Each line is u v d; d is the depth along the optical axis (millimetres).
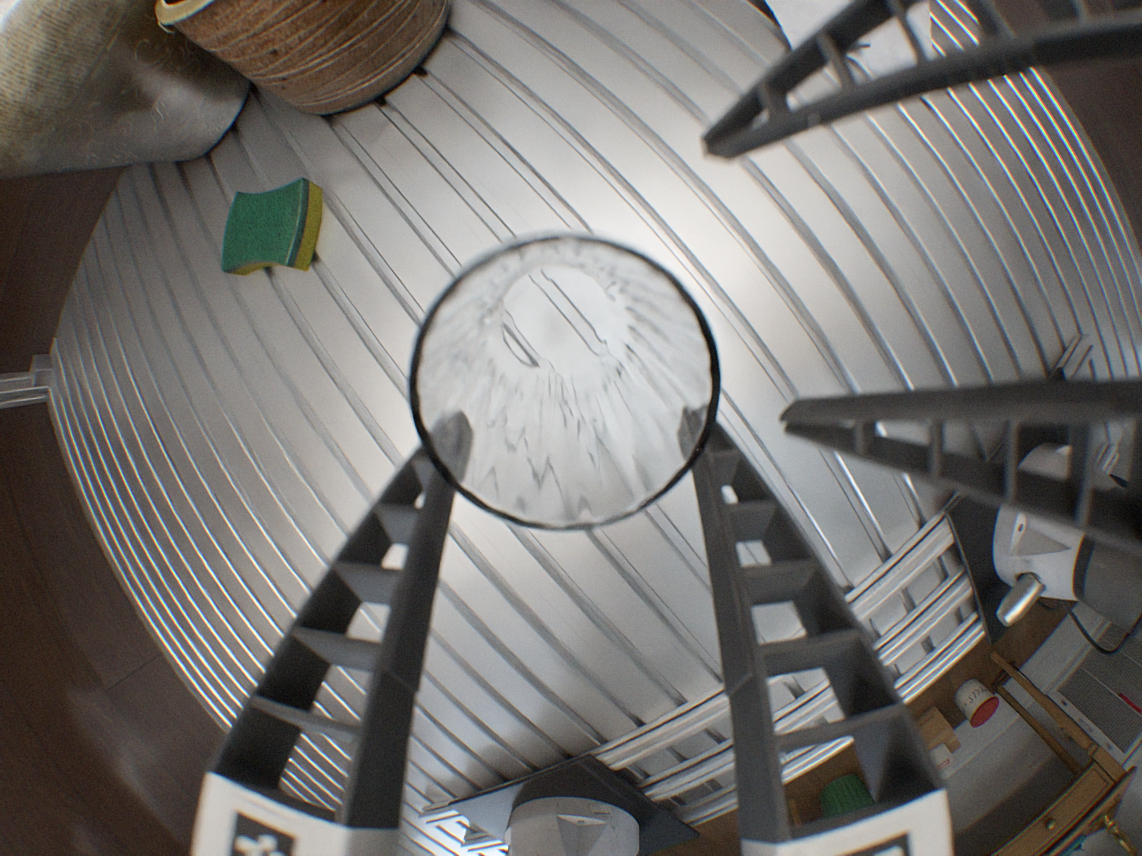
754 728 56
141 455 346
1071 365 213
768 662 66
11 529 247
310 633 68
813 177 257
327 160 280
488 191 273
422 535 87
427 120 269
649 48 244
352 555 86
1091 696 577
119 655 329
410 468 104
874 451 77
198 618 367
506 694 325
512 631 314
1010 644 954
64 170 145
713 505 89
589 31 256
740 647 66
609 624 318
